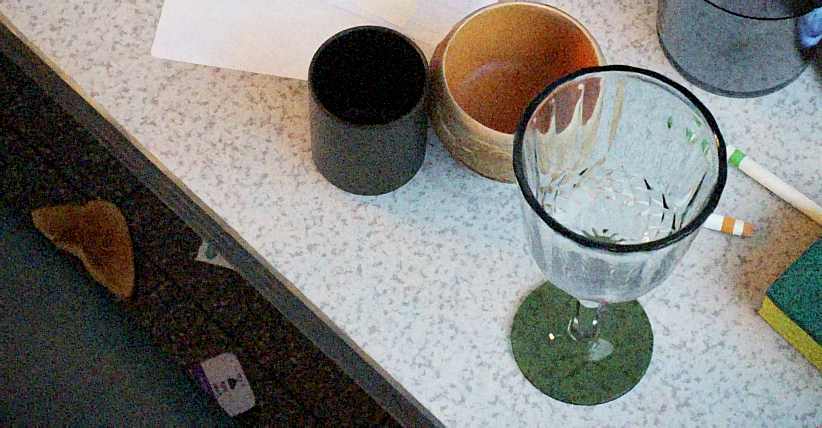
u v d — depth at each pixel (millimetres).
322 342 1008
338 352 996
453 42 1024
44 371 1282
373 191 1012
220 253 1035
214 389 1759
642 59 1069
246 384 1763
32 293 1308
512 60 1053
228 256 1031
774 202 1029
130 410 1271
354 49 999
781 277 971
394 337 985
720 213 1025
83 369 1283
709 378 980
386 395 985
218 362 1772
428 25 1074
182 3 1076
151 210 1860
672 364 983
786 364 985
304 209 1018
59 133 1897
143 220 1855
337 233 1012
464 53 1040
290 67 1058
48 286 1312
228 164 1029
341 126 965
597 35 1076
